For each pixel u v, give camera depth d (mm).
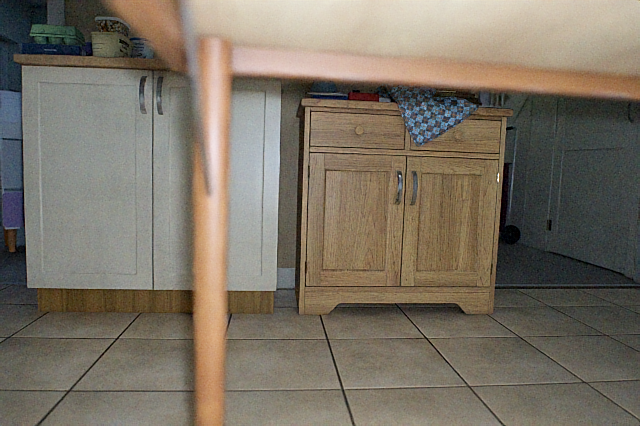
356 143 1621
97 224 1528
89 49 1654
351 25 372
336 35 402
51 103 1475
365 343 1406
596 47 402
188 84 1507
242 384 1111
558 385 1148
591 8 309
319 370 1205
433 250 1690
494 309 1801
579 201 2896
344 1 319
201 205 431
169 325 1502
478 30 371
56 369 1144
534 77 490
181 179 1540
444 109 1599
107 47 1463
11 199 2532
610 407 1038
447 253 1696
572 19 334
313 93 1583
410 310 1758
